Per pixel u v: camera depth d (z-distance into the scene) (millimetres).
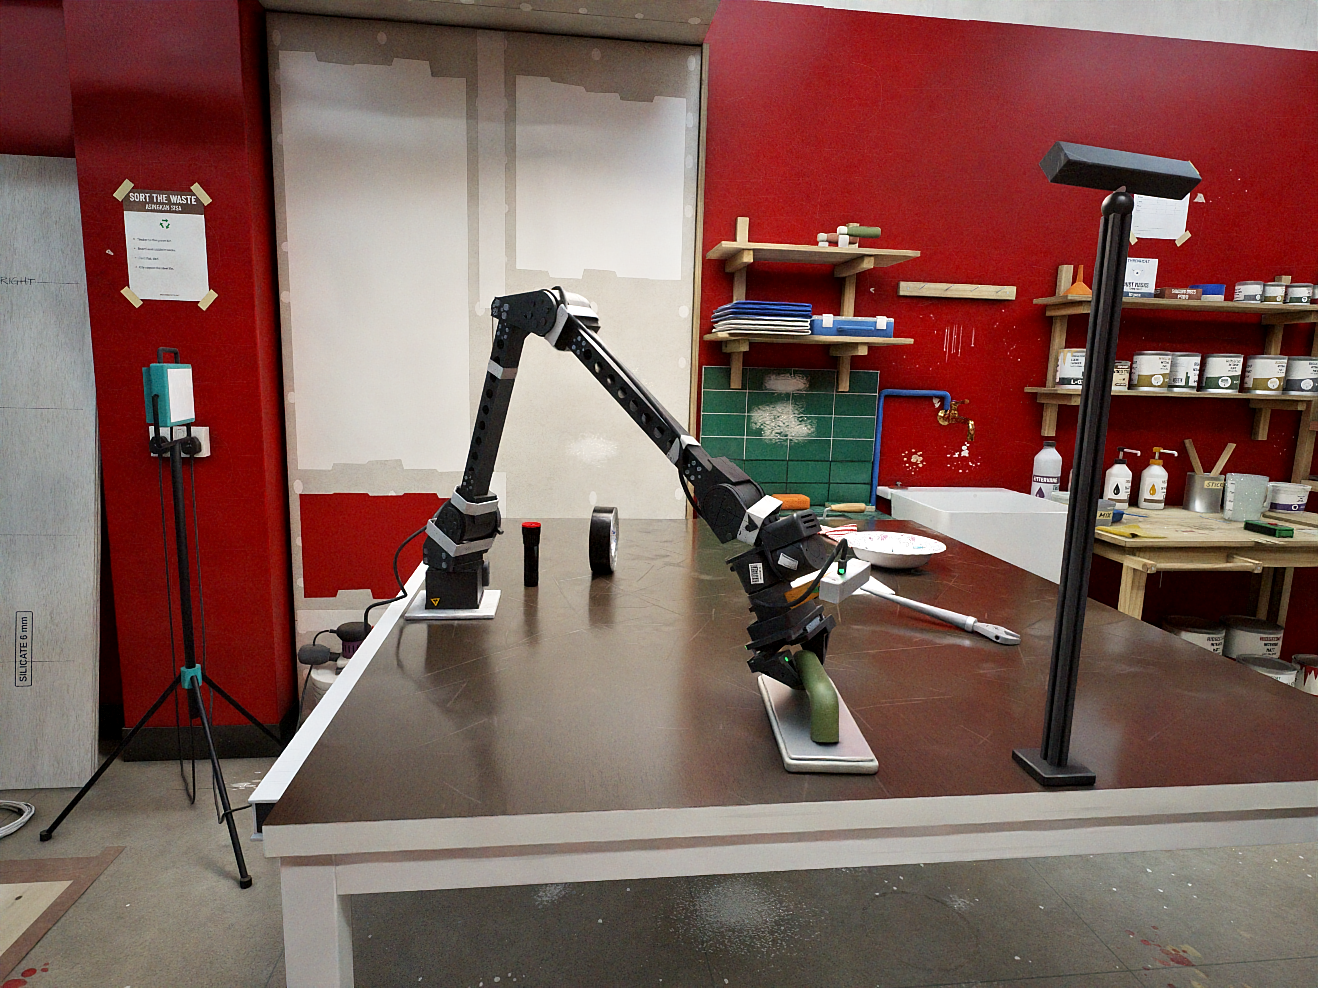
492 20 2268
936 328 2681
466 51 2315
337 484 2470
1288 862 2057
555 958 1651
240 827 2081
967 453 2767
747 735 905
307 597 2516
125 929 1699
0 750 2225
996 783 813
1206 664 1178
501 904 1812
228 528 2328
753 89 2482
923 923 1788
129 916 1739
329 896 732
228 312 2233
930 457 2754
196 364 2244
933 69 2540
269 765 2403
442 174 2361
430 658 1114
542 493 2555
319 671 2374
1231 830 847
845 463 2696
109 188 2145
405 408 2458
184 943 1664
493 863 747
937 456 2757
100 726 2547
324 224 2343
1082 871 1995
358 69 2287
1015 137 2609
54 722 2243
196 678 2017
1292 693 1075
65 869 1889
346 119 2305
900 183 2586
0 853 1945
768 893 1876
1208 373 2689
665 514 2617
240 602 2367
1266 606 2911
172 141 2145
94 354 2207
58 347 2251
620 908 1810
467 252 2406
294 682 2589
